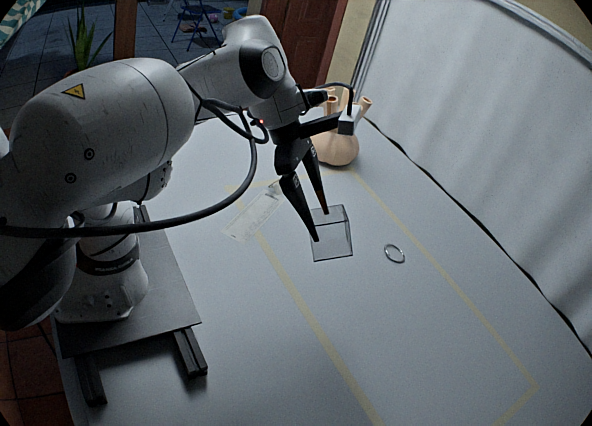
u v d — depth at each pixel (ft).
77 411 1.982
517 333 3.215
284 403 2.381
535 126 3.519
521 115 3.613
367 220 3.948
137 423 2.047
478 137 4.156
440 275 3.581
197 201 3.611
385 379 2.657
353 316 3.027
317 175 2.470
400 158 5.061
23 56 11.437
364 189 4.341
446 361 2.864
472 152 4.269
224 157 4.217
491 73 3.831
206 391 2.326
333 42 6.556
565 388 2.790
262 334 2.738
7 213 0.775
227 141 4.463
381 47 5.111
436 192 4.648
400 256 3.658
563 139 3.270
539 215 3.645
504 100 3.751
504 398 2.668
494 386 2.746
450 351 2.944
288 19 8.681
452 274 3.626
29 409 3.943
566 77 3.037
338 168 4.539
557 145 3.347
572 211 3.297
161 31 14.936
